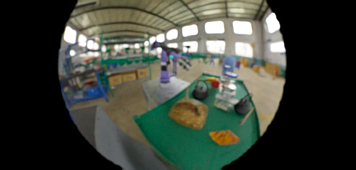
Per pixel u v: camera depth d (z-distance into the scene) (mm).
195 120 162
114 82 1223
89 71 584
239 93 288
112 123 123
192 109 201
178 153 67
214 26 9224
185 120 171
